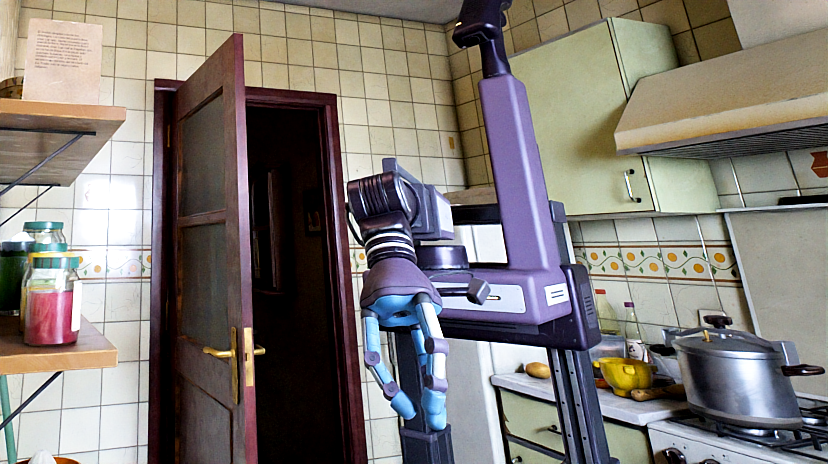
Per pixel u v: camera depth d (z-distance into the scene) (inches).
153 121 99.95
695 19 79.54
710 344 57.96
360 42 119.59
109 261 90.60
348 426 95.06
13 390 81.20
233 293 65.35
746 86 60.93
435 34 126.86
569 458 44.59
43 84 33.19
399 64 121.11
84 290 88.16
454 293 25.16
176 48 105.76
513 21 109.73
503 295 40.67
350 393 96.34
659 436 59.16
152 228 94.10
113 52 101.49
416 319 25.15
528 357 83.69
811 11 60.65
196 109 86.99
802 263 65.83
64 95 33.38
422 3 117.09
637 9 87.39
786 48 60.70
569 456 44.62
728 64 65.51
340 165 108.92
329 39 117.33
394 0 115.57
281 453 129.01
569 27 98.22
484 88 50.76
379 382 23.08
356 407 95.82
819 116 53.27
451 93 123.19
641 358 78.93
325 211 107.31
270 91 108.98
